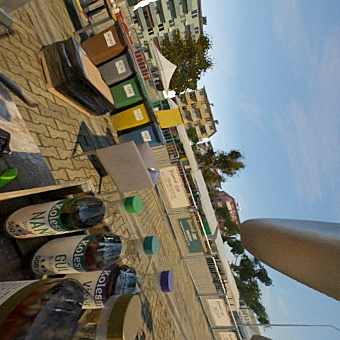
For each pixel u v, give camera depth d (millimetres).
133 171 1343
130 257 1733
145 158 1827
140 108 2399
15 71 1067
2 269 194
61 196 290
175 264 3555
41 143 1084
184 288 3622
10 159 252
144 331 1531
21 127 289
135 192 2567
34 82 1203
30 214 191
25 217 190
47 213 183
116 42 2181
